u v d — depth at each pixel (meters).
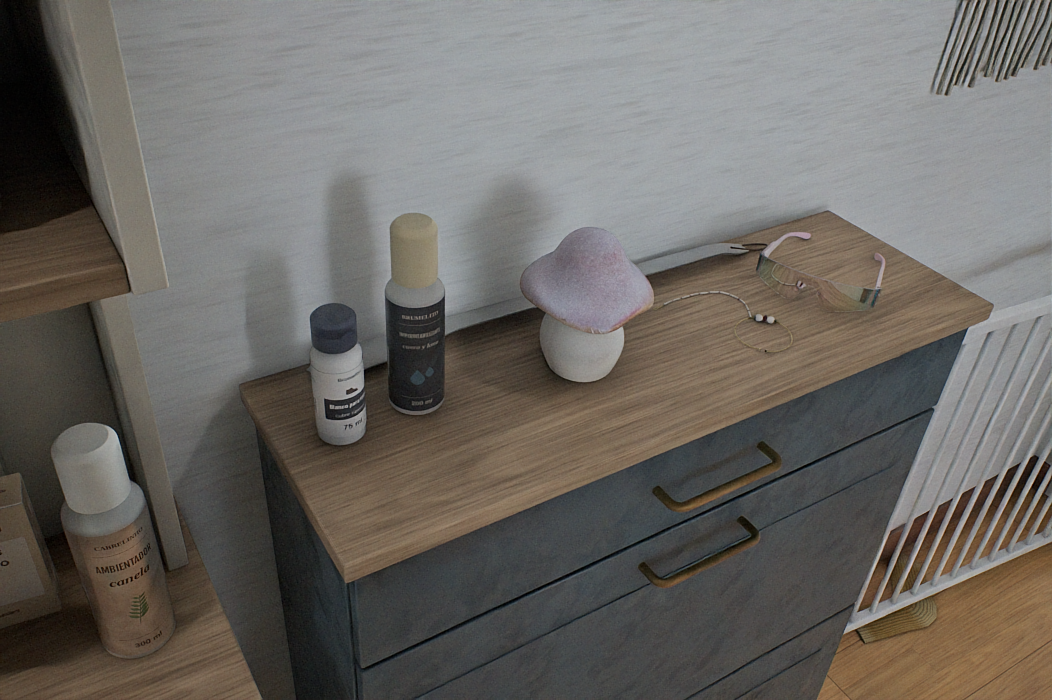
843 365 0.970
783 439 1.011
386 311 0.818
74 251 0.477
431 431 0.853
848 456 1.118
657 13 0.942
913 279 1.115
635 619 1.049
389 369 0.854
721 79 1.038
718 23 0.992
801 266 1.126
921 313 1.055
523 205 0.984
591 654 1.038
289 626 1.093
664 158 1.057
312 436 0.839
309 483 0.792
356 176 0.859
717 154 1.100
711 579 1.096
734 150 1.112
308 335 0.926
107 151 0.433
